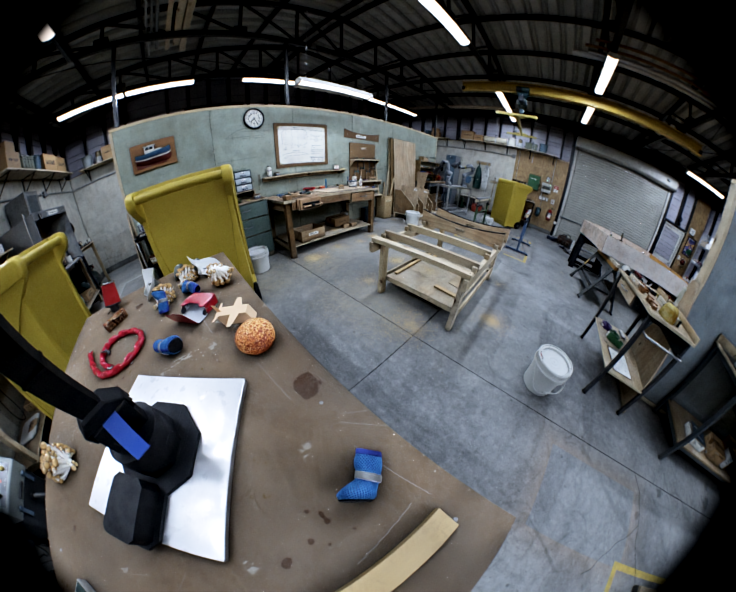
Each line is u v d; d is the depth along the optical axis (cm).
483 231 179.8
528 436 87.6
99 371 32.3
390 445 31.4
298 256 281.2
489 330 164.5
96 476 12.9
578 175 340.2
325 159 306.1
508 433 92.2
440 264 137.1
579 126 233.9
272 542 17.1
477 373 130.2
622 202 265.8
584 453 66.4
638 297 67.1
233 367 43.7
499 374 127.4
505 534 15.8
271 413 35.6
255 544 16.2
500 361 136.7
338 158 323.0
